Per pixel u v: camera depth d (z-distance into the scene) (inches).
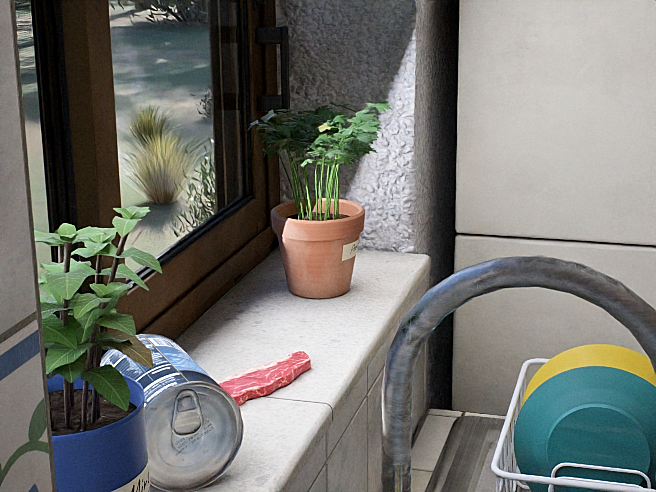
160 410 34.08
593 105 57.10
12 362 20.71
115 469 28.87
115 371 28.77
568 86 57.17
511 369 62.00
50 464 22.41
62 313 27.99
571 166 58.20
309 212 51.39
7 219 20.24
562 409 47.04
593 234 58.84
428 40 57.87
